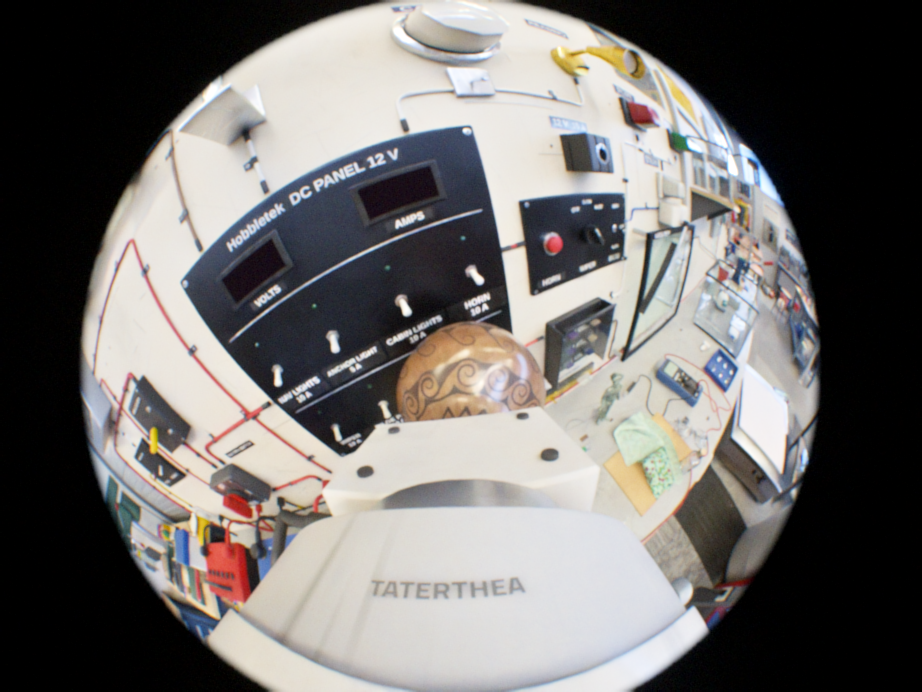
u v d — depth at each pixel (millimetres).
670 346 557
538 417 96
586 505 53
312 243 176
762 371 699
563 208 242
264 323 197
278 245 158
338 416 318
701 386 390
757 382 550
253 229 137
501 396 176
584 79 92
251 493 303
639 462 384
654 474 328
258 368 222
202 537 255
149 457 149
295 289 195
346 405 312
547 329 376
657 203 288
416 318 274
